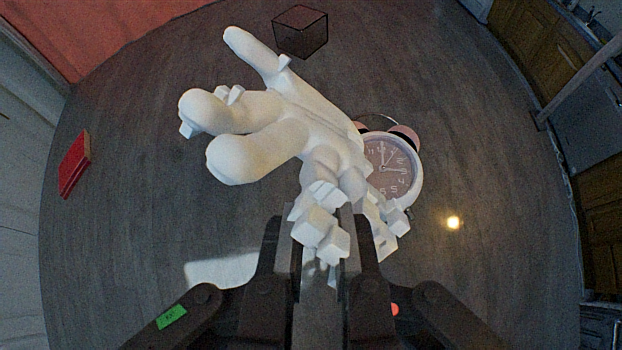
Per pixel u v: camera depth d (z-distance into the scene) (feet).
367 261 0.242
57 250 1.080
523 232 0.890
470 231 0.960
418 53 1.388
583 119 2.064
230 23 1.678
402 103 1.244
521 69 4.309
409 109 1.227
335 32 1.502
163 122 1.353
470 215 0.988
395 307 0.186
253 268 1.008
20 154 1.568
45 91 1.935
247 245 1.047
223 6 1.835
